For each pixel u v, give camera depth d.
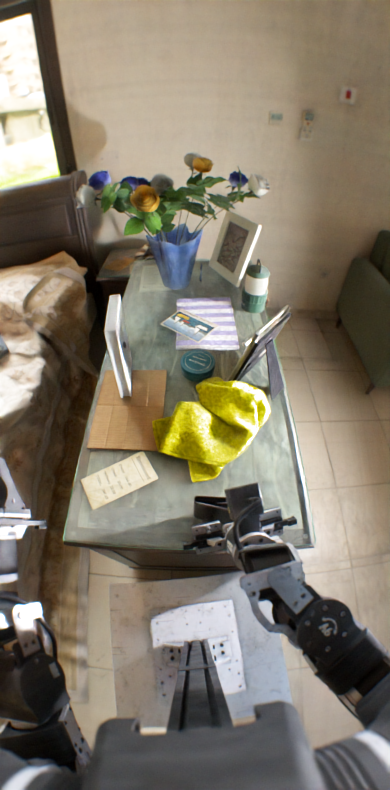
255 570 0.272
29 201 1.333
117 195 0.768
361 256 1.745
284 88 1.006
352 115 1.063
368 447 1.476
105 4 0.683
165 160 1.340
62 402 1.361
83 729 0.682
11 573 0.264
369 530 1.193
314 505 1.292
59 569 1.100
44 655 0.228
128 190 0.754
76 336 1.424
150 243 1.752
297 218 1.585
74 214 1.411
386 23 0.657
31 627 0.238
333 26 0.724
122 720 0.142
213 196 0.829
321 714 0.710
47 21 0.704
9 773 0.073
